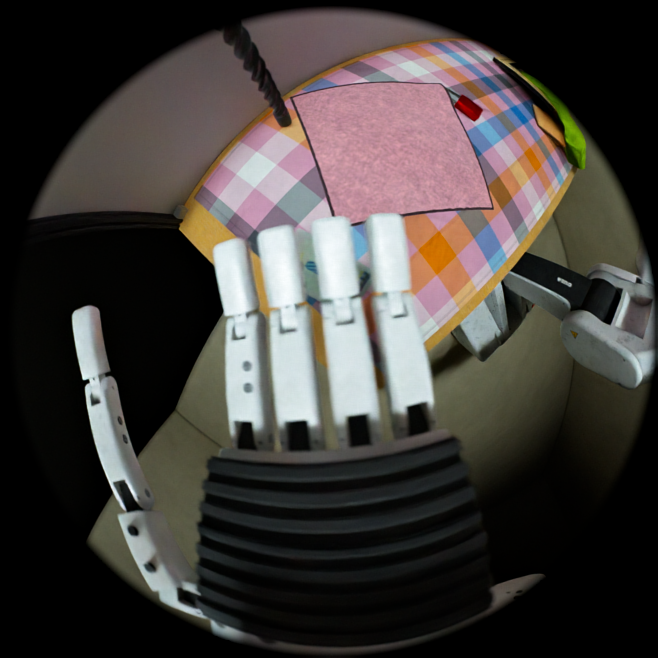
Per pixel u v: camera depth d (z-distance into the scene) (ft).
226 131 0.487
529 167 0.437
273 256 0.201
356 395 0.193
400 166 0.621
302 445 0.180
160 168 0.385
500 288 1.579
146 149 0.245
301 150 0.619
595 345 0.382
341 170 0.654
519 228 0.642
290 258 0.203
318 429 0.189
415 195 0.674
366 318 0.927
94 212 0.219
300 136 0.583
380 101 0.453
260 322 0.239
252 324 0.229
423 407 0.194
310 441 0.182
